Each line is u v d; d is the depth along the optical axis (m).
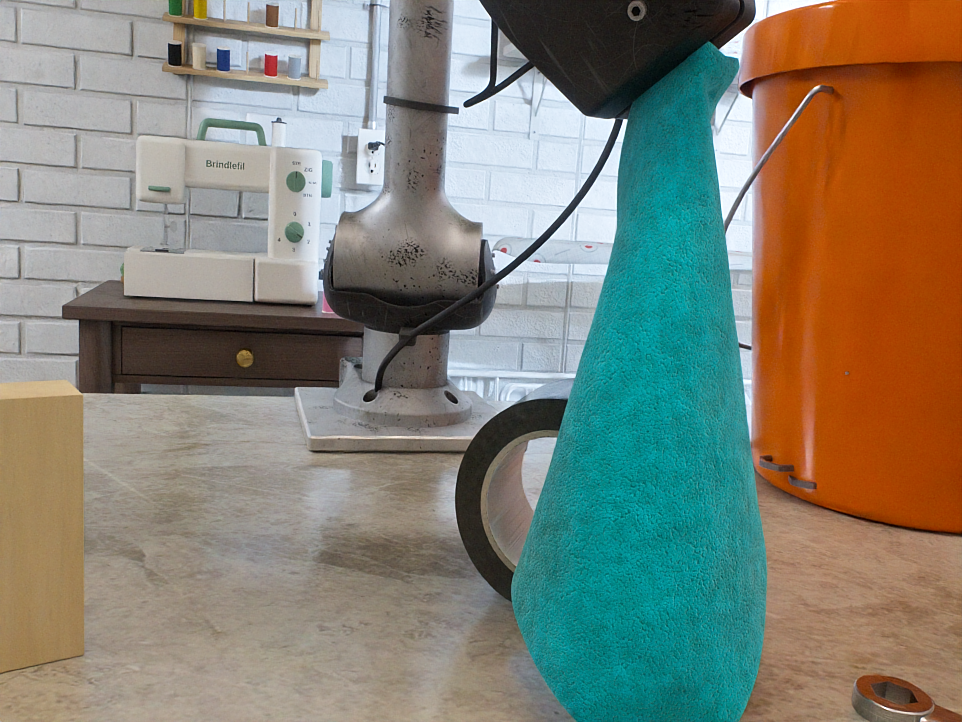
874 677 0.337
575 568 0.295
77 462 0.311
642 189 0.309
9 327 1.965
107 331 1.594
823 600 0.424
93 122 1.934
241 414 0.684
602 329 0.304
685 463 0.292
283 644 0.343
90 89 1.923
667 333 0.295
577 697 0.292
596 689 0.290
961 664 0.370
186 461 0.558
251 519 0.469
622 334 0.298
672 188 0.303
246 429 0.643
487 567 0.389
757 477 0.623
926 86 0.480
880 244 0.508
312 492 0.519
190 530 0.448
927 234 0.494
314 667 0.328
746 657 0.299
